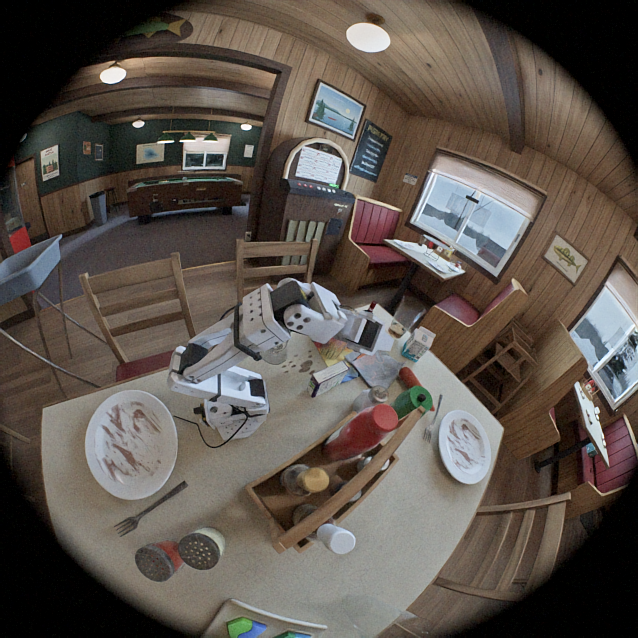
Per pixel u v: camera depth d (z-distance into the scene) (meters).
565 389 0.676
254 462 0.281
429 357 0.626
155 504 0.150
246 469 0.267
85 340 0.839
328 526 0.131
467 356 1.388
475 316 1.838
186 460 0.239
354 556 0.171
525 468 0.876
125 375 0.514
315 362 0.497
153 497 0.161
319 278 2.376
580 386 0.897
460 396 0.516
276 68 0.788
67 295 0.979
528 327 1.556
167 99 1.482
